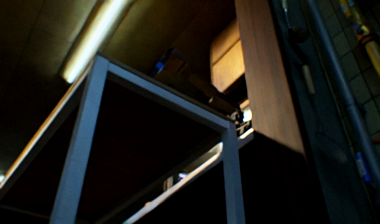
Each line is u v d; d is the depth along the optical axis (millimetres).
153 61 2826
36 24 2548
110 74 899
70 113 1018
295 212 757
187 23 2546
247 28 1227
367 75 1017
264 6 1185
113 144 1198
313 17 1216
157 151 1232
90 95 808
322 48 1215
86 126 757
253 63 1113
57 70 2899
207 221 1355
